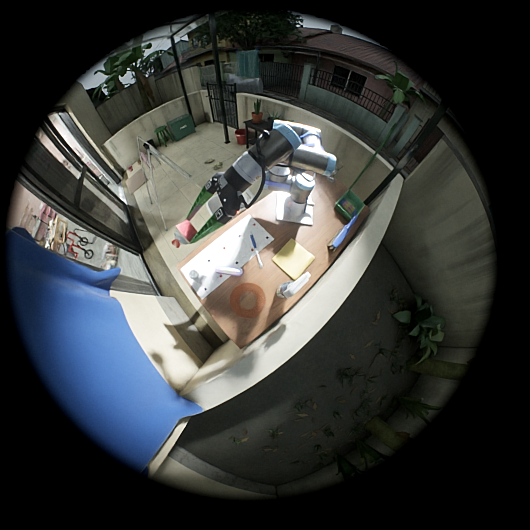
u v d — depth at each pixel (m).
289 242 0.696
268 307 0.616
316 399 0.937
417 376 0.701
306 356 1.111
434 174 0.418
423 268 0.952
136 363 0.329
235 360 0.504
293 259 0.671
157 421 0.180
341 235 0.646
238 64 0.624
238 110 1.654
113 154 1.558
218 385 0.424
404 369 0.870
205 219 1.595
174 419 0.230
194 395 0.402
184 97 1.586
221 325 0.593
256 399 0.975
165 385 0.361
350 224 0.655
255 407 0.940
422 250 0.896
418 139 0.286
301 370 1.067
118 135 1.346
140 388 0.253
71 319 0.183
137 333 0.556
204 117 2.323
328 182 0.827
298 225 0.729
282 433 0.783
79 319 0.217
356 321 1.184
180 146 2.115
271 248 0.694
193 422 0.830
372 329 1.139
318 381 1.012
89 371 0.137
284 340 0.483
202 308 1.317
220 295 0.632
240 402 0.963
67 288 0.211
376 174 0.990
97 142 1.101
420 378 0.661
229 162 1.883
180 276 1.409
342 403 0.873
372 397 0.824
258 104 1.214
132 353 0.349
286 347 0.474
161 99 2.669
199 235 0.348
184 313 1.282
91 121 0.866
